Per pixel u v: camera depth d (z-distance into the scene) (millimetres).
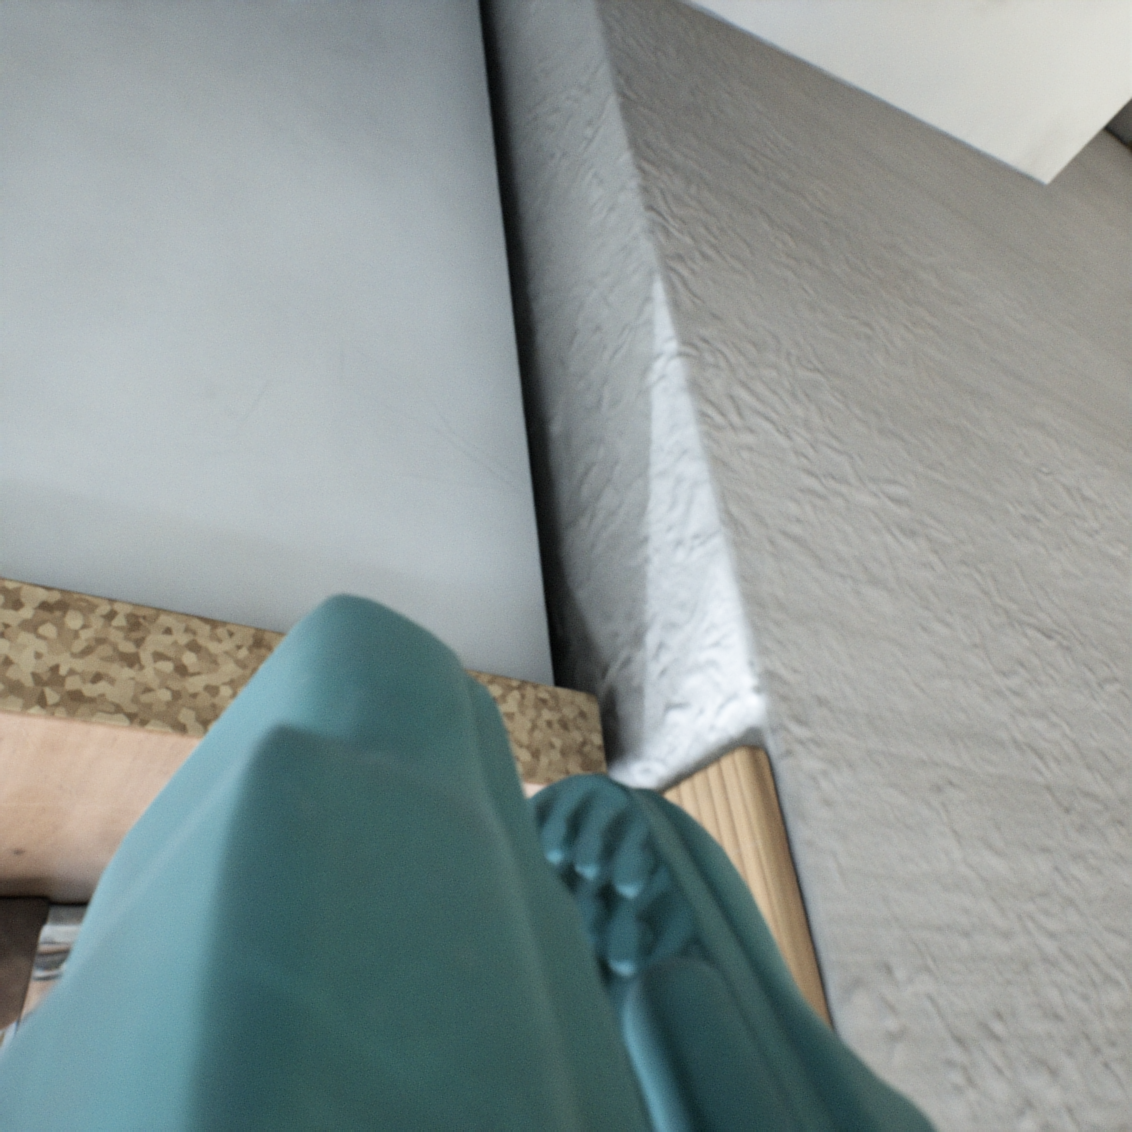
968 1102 196
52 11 317
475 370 339
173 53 340
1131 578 400
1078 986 236
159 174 304
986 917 230
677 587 266
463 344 344
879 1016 195
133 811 228
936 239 502
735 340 317
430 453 305
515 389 346
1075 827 274
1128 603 384
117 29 330
